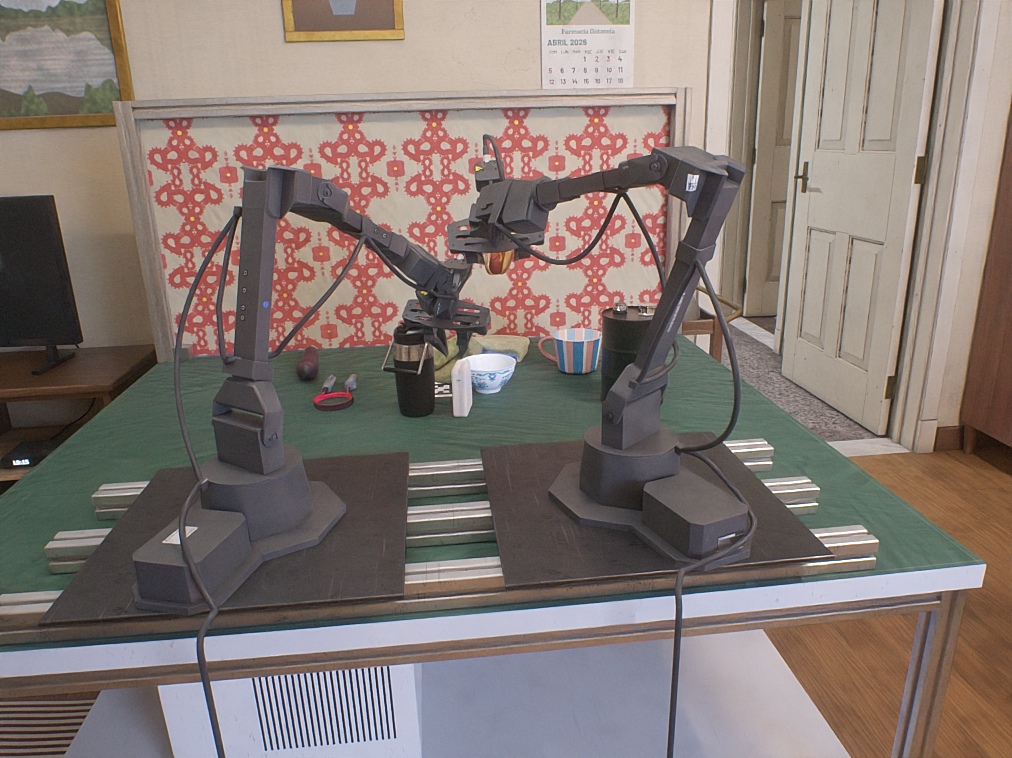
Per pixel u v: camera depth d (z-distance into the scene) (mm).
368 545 873
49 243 2016
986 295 2645
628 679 1383
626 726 1271
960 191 2536
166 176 1717
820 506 1026
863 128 2970
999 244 2566
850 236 3113
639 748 1223
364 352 1852
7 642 776
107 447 1301
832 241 3263
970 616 1879
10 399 1963
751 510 845
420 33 2214
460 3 2200
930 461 2776
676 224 1849
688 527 801
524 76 2285
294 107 1666
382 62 2228
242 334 879
